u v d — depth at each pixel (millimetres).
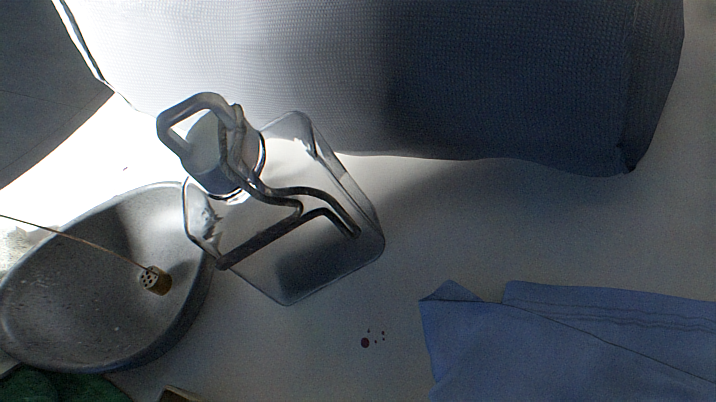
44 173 370
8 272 293
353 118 319
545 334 341
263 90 297
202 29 277
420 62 282
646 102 312
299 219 271
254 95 301
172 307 327
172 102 314
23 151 1123
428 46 277
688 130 418
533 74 285
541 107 300
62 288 309
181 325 297
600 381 335
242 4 273
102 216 321
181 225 348
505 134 323
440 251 369
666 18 314
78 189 366
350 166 390
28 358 274
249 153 232
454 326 342
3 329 280
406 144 348
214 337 330
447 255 368
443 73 286
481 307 346
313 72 287
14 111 1169
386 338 343
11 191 363
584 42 276
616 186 396
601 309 357
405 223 375
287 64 280
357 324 345
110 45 288
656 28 299
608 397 331
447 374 317
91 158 379
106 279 325
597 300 360
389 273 360
